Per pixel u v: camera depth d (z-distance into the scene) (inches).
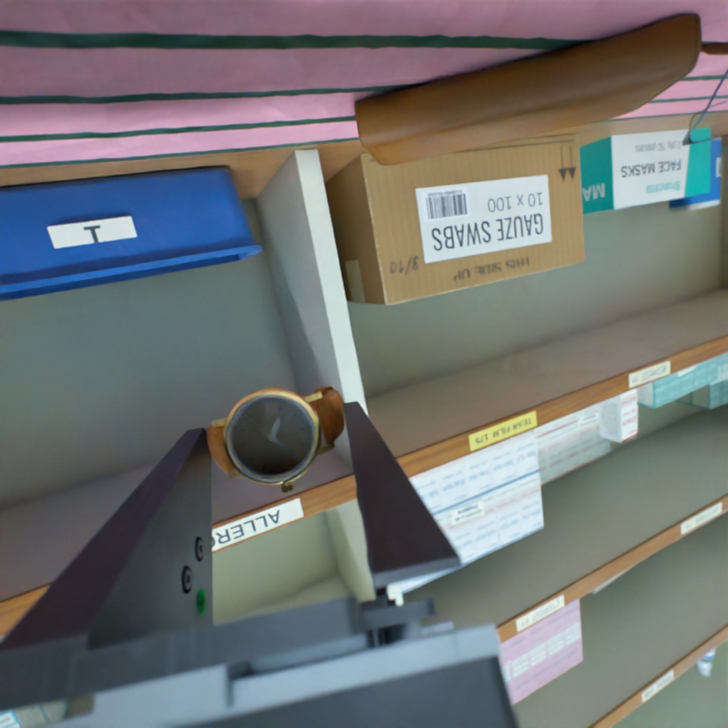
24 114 7.24
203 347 19.76
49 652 3.27
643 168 20.60
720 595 29.59
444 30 6.95
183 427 19.97
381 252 15.25
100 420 18.59
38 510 16.97
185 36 5.83
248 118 9.27
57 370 17.68
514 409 18.45
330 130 11.19
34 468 17.91
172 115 8.37
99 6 4.94
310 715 3.07
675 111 16.50
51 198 11.19
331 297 13.62
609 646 27.47
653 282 30.89
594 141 20.16
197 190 12.35
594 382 19.80
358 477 4.92
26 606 11.66
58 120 7.69
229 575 21.97
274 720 3.06
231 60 6.68
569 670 26.45
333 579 24.09
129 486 17.67
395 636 4.33
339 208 17.67
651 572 32.43
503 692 3.16
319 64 7.33
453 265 16.36
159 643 3.14
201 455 6.56
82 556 4.23
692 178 22.26
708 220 32.18
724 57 10.97
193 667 3.07
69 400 18.02
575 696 24.95
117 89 6.80
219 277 19.55
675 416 34.41
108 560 4.11
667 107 15.55
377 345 23.16
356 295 18.37
